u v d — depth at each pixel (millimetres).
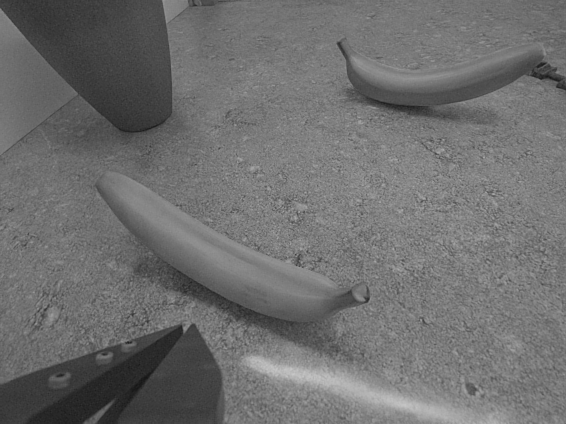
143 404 68
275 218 284
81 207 319
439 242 251
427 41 477
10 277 272
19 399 71
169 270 260
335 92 410
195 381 78
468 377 190
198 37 579
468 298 220
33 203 331
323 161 327
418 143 330
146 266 265
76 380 81
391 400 186
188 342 110
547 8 508
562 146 306
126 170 350
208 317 231
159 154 363
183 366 88
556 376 186
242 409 191
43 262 279
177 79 479
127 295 249
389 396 188
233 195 308
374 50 475
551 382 184
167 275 257
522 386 184
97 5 272
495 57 295
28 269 276
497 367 192
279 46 518
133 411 65
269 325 222
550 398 179
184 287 249
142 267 265
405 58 450
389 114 368
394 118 362
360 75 367
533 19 488
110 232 294
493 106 358
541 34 455
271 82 444
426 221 266
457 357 197
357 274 241
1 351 230
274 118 386
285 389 195
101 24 283
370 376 195
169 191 321
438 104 347
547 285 221
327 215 280
